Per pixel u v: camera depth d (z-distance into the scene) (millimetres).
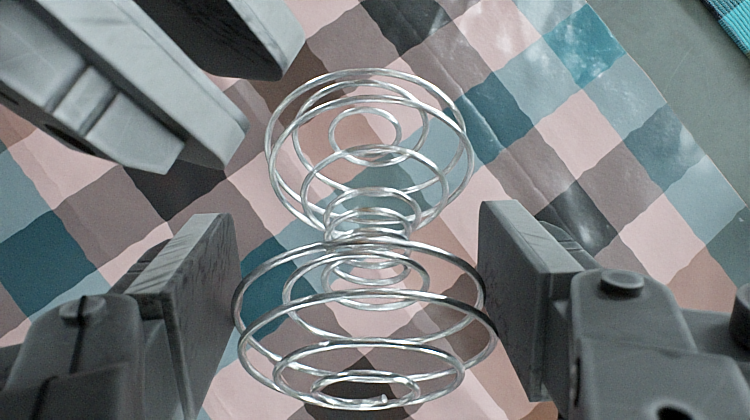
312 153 283
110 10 51
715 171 314
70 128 54
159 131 62
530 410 274
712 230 307
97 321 62
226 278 99
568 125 306
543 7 318
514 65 308
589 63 315
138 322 62
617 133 309
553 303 72
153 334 68
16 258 257
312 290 272
